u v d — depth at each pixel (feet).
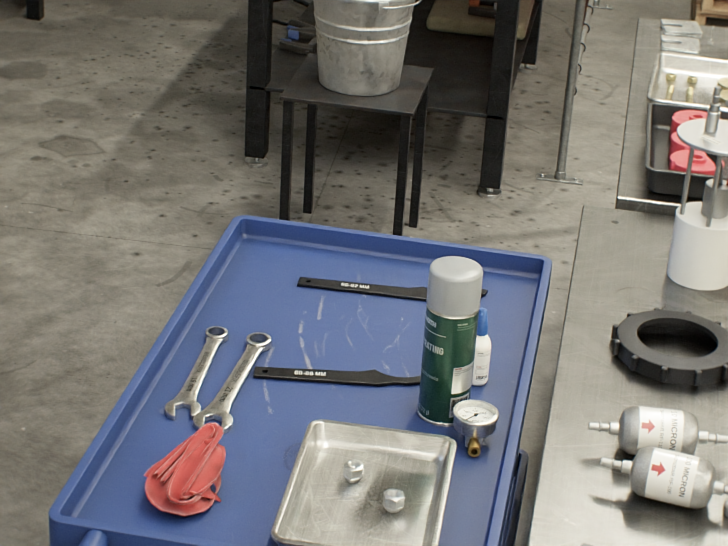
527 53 18.286
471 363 6.404
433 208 14.942
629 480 6.028
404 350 7.005
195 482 5.881
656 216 8.167
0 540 10.122
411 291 7.465
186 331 7.041
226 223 14.404
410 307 7.360
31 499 10.527
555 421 6.369
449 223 14.670
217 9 19.798
